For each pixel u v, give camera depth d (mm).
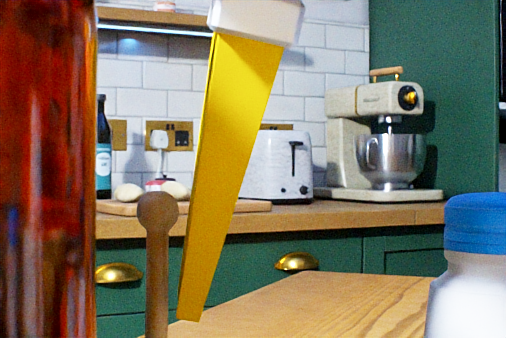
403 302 1417
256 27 201
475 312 237
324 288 1568
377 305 1388
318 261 1898
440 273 2100
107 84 2244
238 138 216
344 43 2632
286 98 2527
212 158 218
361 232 1962
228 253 1787
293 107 2540
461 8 2314
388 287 1583
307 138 2162
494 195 246
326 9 2607
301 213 1832
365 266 1970
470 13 2284
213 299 1771
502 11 2230
